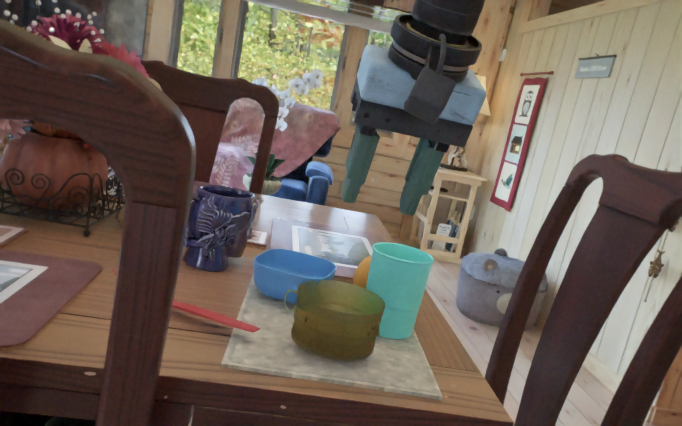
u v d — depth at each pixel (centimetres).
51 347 49.7
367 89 41.7
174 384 49.0
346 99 442.6
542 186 344.5
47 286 60.5
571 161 317.3
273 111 145.5
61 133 82.4
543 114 358.8
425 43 39.3
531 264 113.9
